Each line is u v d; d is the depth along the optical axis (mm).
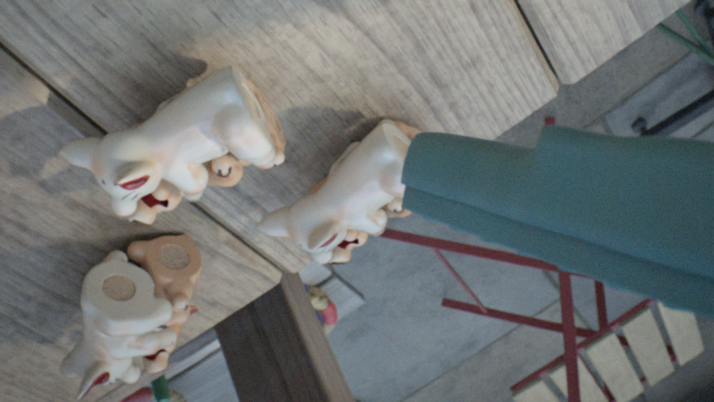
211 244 397
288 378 516
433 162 113
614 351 1488
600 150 82
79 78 315
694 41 1822
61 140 328
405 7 359
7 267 355
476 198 101
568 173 85
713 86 1858
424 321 2055
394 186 348
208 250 399
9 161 324
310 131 379
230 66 310
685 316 1530
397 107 392
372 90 379
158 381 880
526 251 90
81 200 350
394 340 2056
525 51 404
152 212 327
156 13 313
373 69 372
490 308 1951
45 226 350
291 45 347
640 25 427
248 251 415
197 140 301
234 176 329
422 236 1704
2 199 333
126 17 308
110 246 372
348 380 2091
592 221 80
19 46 297
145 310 341
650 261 72
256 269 421
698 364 3057
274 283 433
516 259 1593
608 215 78
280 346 533
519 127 1749
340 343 1973
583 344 1449
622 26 422
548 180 88
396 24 362
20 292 367
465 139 111
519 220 91
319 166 394
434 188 111
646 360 1581
